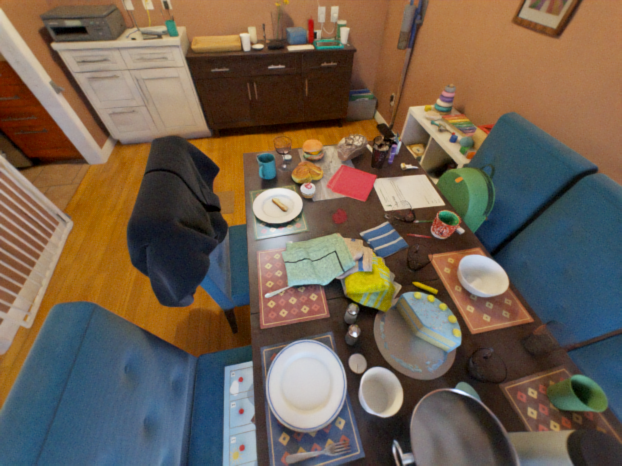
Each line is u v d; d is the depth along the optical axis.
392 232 1.014
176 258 0.730
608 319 0.855
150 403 0.671
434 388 0.682
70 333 0.526
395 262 0.936
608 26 1.015
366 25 2.636
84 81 2.176
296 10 2.432
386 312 0.810
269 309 0.809
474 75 1.667
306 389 0.667
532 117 1.349
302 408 0.641
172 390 0.787
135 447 0.591
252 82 2.432
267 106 2.637
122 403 0.578
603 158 1.089
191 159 1.011
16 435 0.418
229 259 1.275
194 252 0.766
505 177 1.174
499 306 0.828
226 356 0.979
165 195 0.773
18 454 0.405
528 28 1.305
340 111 2.837
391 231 1.018
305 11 2.451
